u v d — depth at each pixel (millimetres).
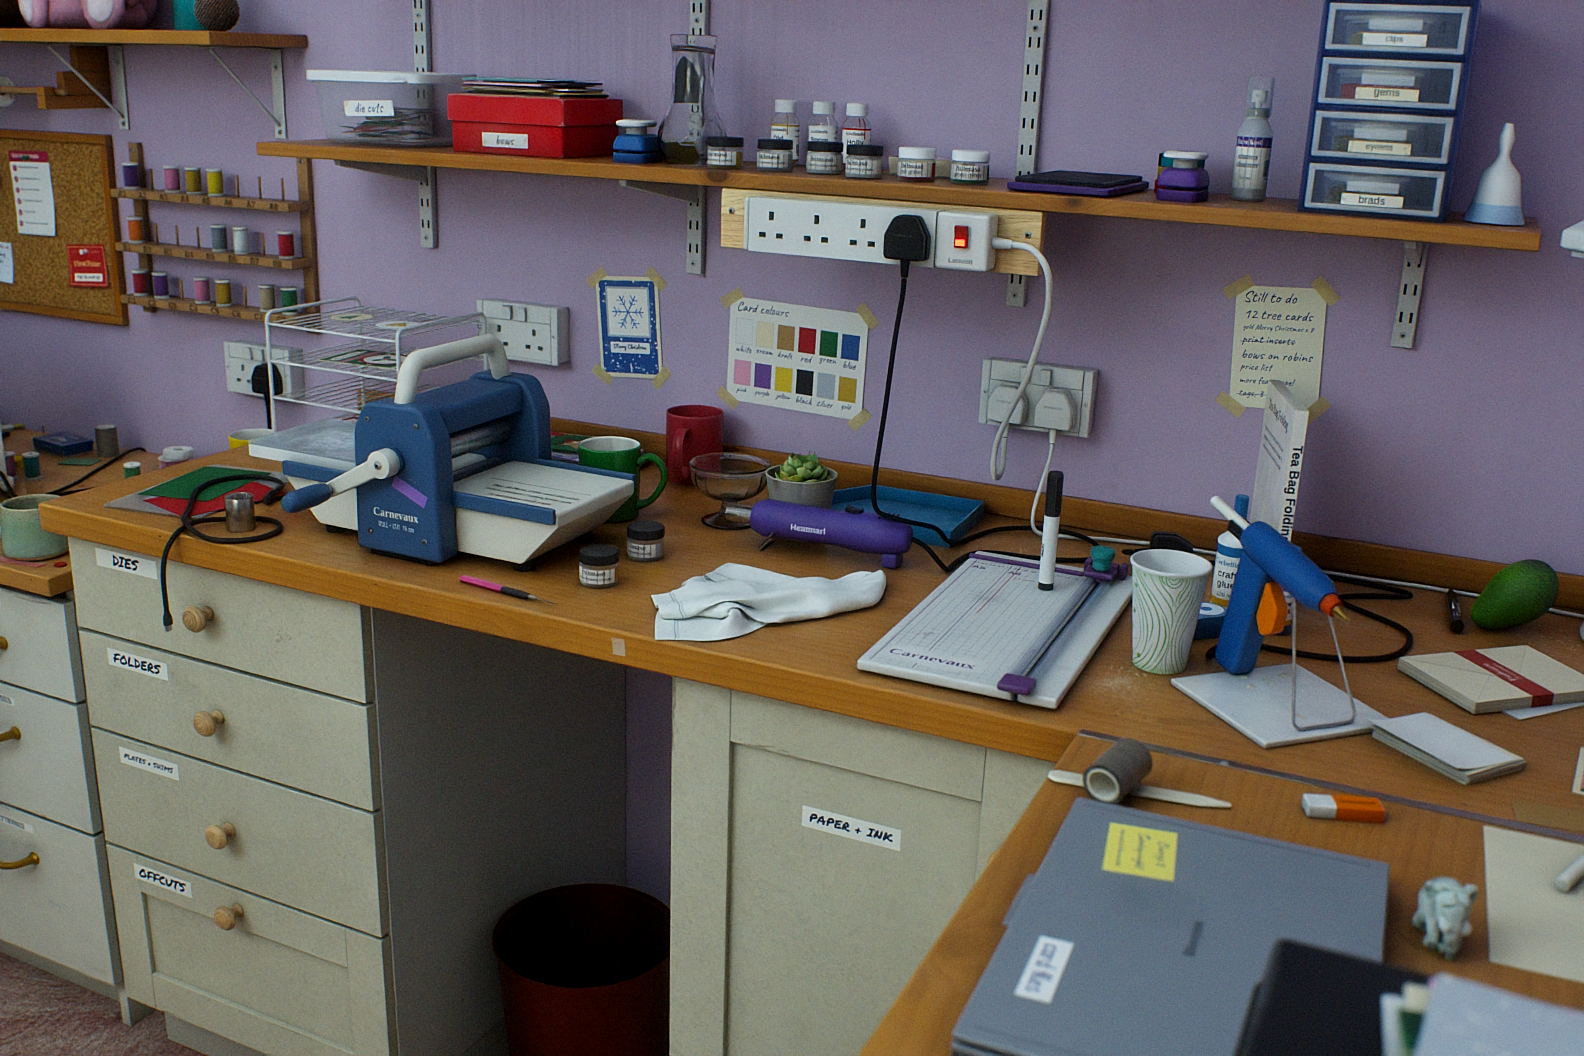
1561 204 1585
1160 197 1580
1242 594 1406
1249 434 1797
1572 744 1323
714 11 1950
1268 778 1240
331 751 1788
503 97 1899
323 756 1796
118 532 1804
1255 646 1421
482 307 2197
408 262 2278
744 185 1742
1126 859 1055
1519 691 1403
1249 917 987
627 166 1803
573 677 2162
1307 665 1485
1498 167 1456
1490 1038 615
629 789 2366
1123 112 1760
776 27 1919
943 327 1930
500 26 2097
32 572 1984
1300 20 1649
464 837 1970
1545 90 1563
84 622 1928
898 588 1665
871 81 1884
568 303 2171
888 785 1466
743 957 1605
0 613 2064
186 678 1868
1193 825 1107
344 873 1836
